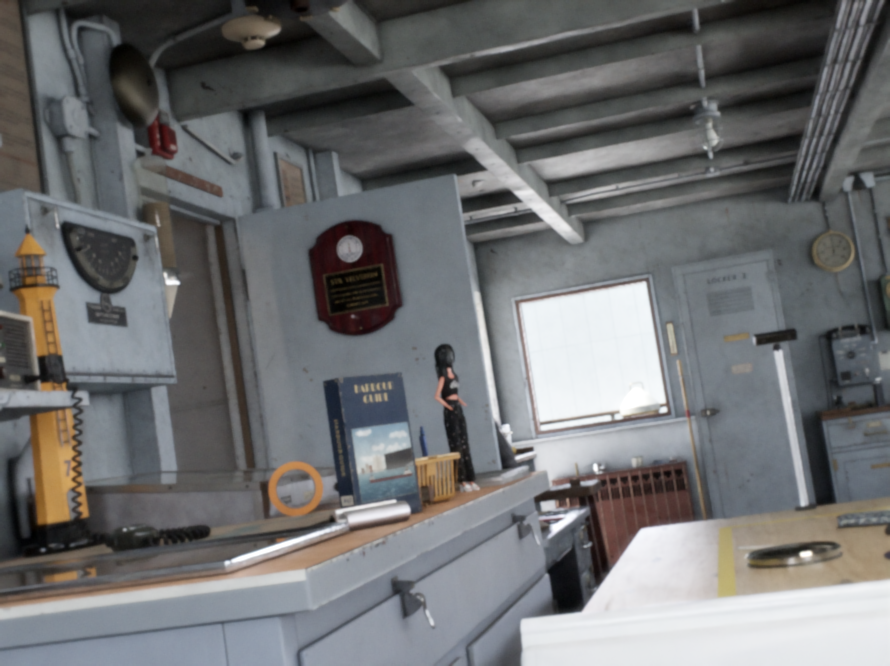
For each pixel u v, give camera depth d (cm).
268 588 130.7
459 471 246.2
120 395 322.9
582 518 489.0
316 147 510.9
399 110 473.4
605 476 792.9
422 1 359.3
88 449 302.7
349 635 148.5
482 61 426.6
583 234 812.3
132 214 329.2
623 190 720.0
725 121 549.5
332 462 403.6
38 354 243.3
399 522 182.6
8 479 268.0
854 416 734.2
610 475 792.3
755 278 743.9
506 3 361.9
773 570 250.0
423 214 400.7
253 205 441.3
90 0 303.9
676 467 783.0
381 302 400.5
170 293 328.6
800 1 413.3
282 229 411.7
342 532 172.7
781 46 464.7
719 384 745.6
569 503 797.4
